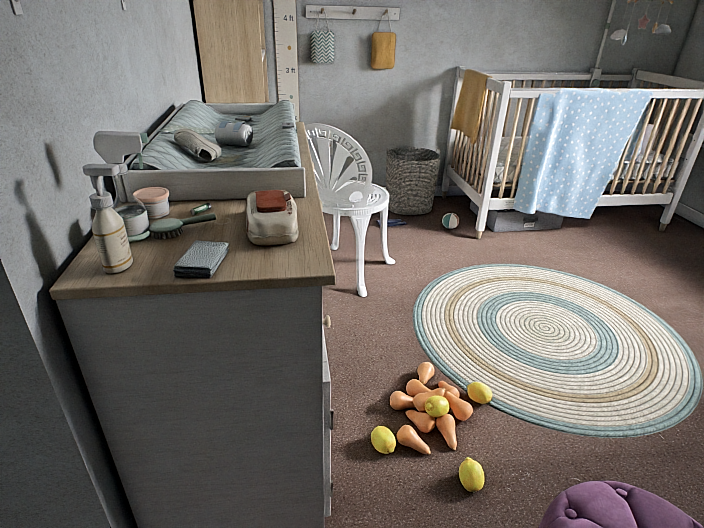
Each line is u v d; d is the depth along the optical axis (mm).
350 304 2266
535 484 1430
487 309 2247
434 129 3338
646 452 1545
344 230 3008
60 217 830
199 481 1040
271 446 1015
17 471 864
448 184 3494
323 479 1098
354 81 3096
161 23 1605
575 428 1619
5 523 931
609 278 2550
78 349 818
